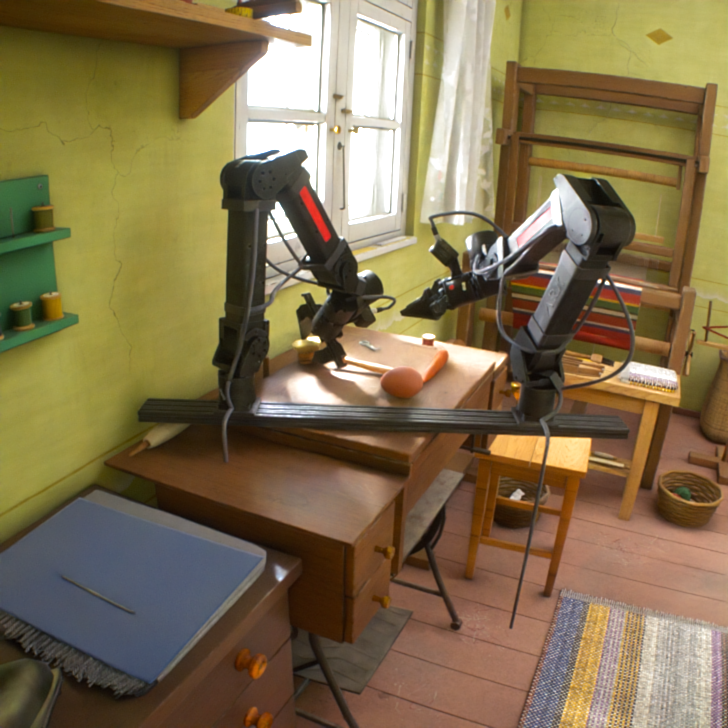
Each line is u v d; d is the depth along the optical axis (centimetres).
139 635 68.3
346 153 162.4
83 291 91.2
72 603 71.8
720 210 278.2
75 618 69.4
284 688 93.9
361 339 150.9
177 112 98.8
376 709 147.1
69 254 86.6
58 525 86.2
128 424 107.8
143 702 61.5
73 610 70.7
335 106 151.1
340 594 89.2
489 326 298.1
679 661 161.0
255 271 97.4
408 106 190.6
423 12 178.7
